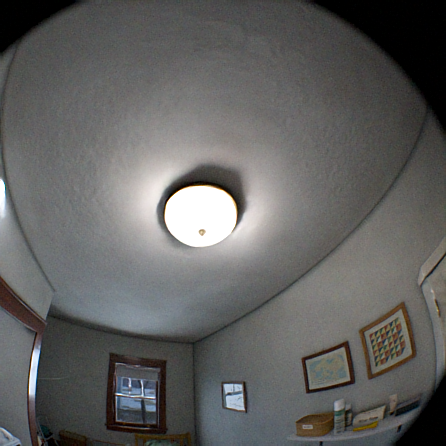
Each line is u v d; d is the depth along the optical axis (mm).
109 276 1144
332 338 804
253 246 934
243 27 165
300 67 251
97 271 1096
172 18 142
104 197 664
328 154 498
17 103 217
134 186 638
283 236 875
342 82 231
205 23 165
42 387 1363
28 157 434
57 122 371
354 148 440
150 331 2304
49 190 589
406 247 431
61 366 1788
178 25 171
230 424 1299
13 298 673
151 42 219
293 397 860
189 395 2295
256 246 935
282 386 1010
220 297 1418
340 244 929
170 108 418
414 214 366
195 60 287
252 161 567
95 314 1832
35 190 569
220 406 1614
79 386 1725
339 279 889
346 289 818
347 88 242
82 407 1502
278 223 804
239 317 1870
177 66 303
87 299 1485
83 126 416
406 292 391
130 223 786
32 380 707
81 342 2214
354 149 444
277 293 1430
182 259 1007
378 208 637
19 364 692
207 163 579
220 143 519
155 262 1024
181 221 664
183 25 172
